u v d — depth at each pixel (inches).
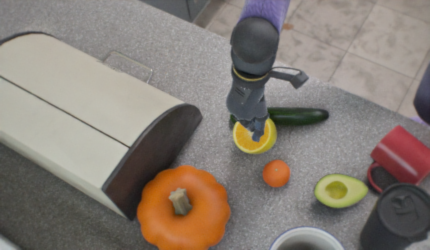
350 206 36.47
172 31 45.23
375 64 82.75
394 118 39.20
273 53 28.92
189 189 34.36
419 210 28.44
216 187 34.74
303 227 29.78
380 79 81.41
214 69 42.95
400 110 78.60
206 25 89.93
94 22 46.64
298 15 88.81
